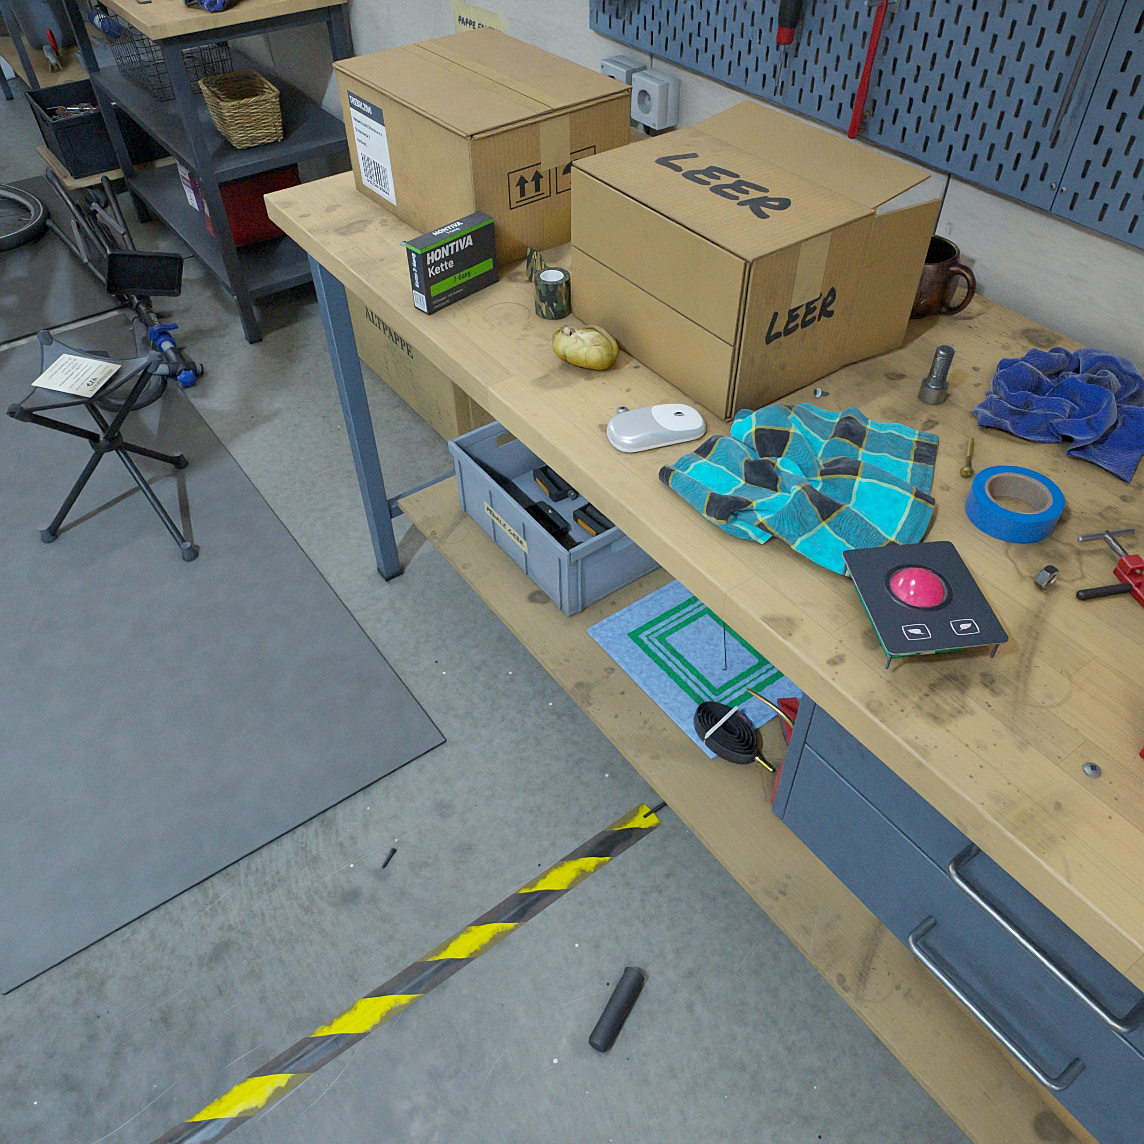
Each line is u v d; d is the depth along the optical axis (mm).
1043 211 1165
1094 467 1003
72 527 2219
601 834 1651
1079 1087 835
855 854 976
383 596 2062
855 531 917
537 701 1857
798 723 967
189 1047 1410
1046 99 1089
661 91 1564
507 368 1147
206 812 1681
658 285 1051
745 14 1387
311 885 1590
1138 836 699
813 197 1017
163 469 2369
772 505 936
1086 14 1017
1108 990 751
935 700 789
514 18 1875
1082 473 996
